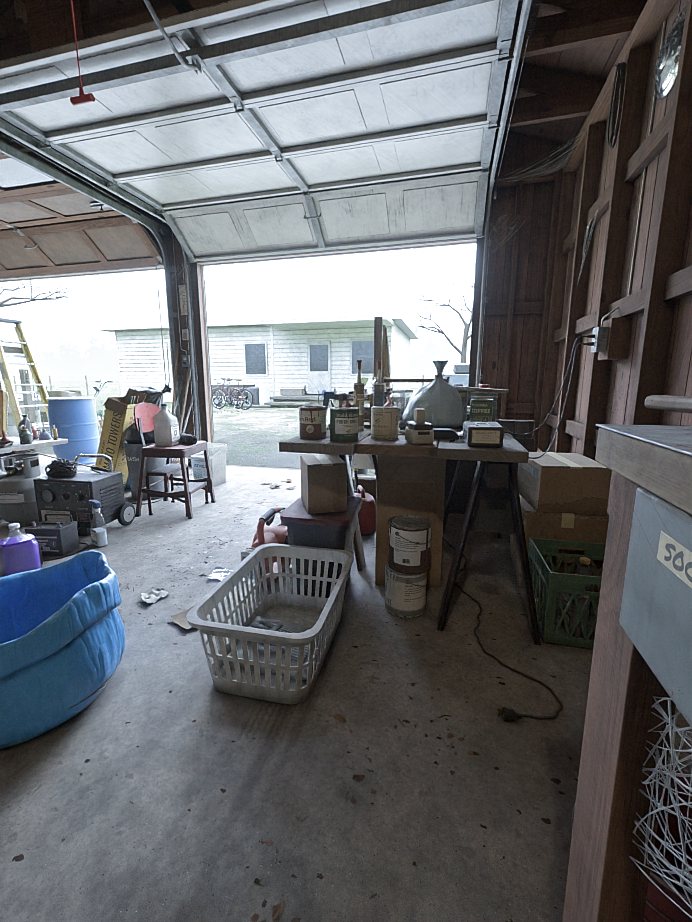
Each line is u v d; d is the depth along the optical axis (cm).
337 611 150.8
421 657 140.3
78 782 97.5
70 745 107.2
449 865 80.8
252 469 436.2
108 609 119.1
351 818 89.2
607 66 243.3
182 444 292.7
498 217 343.0
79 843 84.8
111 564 211.7
